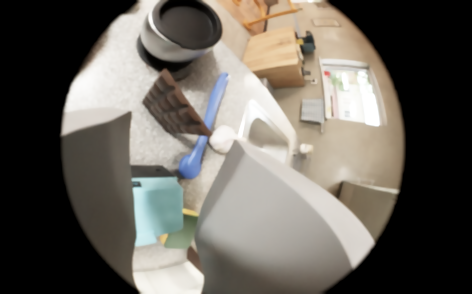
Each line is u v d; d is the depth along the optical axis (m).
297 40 1.045
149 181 0.110
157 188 0.103
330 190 0.935
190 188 0.234
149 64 0.134
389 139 0.497
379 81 0.537
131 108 0.133
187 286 0.136
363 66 0.735
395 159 0.404
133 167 0.134
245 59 1.514
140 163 0.155
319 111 1.074
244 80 0.320
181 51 0.114
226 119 0.288
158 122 0.166
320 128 1.134
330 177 0.968
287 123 0.659
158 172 0.145
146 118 0.155
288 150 0.728
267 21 2.033
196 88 0.215
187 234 0.197
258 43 1.425
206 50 0.137
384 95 0.514
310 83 1.265
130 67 0.113
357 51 0.703
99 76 0.076
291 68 1.098
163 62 0.145
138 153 0.152
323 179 1.015
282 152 0.732
